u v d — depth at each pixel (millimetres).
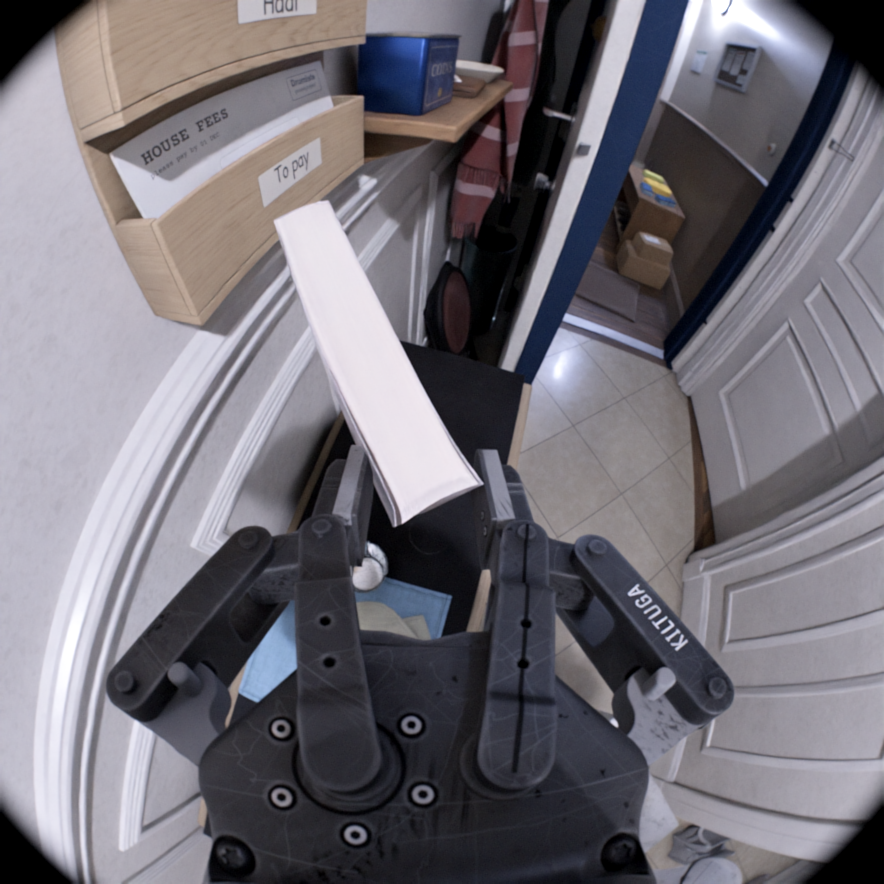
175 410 225
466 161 708
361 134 272
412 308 908
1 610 94
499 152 683
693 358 1561
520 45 424
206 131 147
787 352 987
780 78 605
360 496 108
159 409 217
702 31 1125
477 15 461
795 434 939
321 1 118
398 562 465
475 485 118
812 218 716
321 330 121
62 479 147
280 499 486
